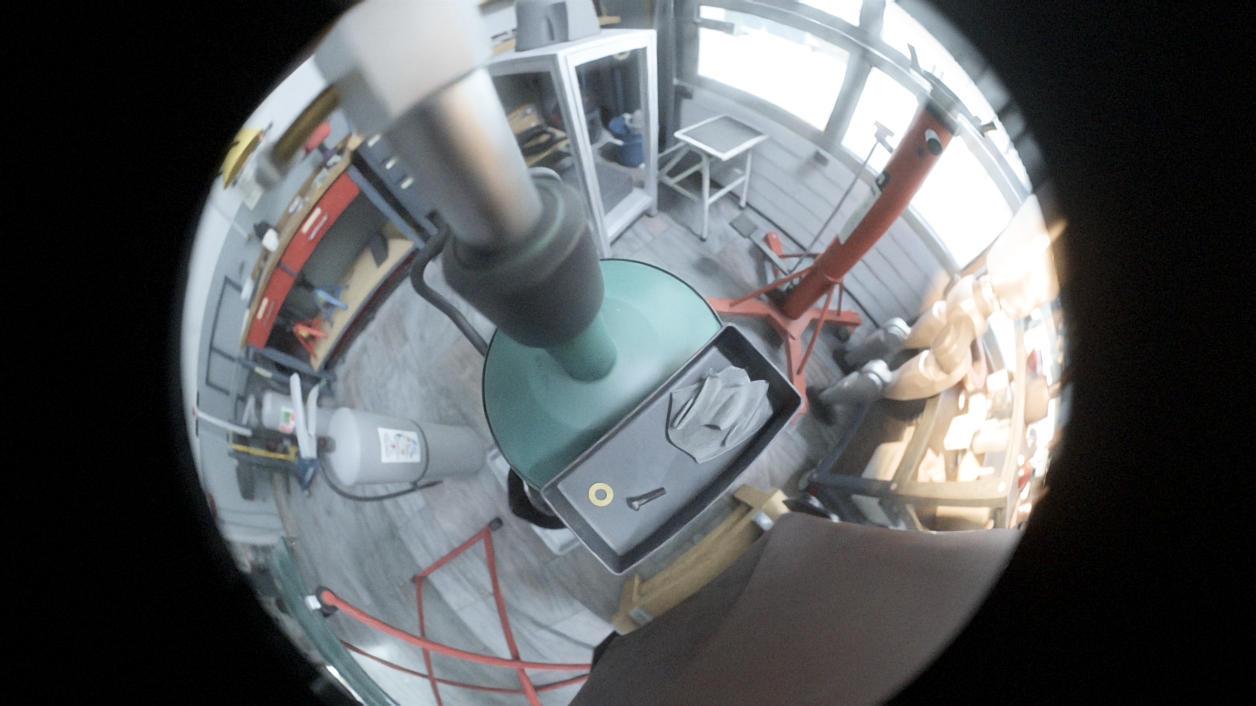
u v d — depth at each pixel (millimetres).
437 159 54
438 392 1067
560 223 104
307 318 1042
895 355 766
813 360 969
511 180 78
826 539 240
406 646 574
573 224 105
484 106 50
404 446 572
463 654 275
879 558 123
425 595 750
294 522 810
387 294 1296
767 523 566
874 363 576
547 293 111
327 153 503
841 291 699
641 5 539
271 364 644
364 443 432
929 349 701
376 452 463
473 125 52
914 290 665
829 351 972
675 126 1144
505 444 342
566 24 329
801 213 982
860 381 612
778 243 978
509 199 82
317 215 556
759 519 573
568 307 129
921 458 348
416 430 659
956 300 272
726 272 1119
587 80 1271
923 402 684
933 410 354
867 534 173
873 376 561
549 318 128
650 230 1218
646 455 262
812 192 852
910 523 292
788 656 99
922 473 326
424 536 862
